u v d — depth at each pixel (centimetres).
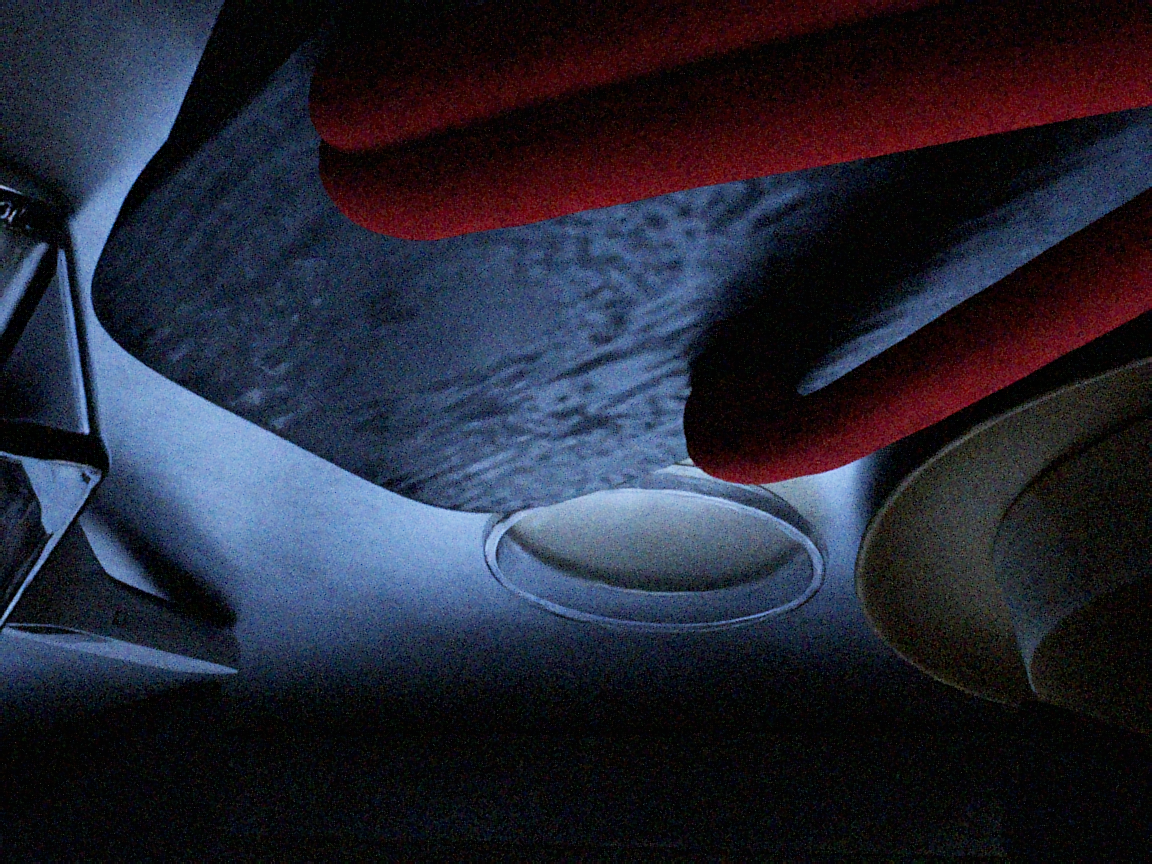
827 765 53.7
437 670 52.3
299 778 62.5
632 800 55.8
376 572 42.8
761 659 47.2
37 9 20.9
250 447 35.0
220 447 35.2
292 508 38.6
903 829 51.1
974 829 50.2
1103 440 29.0
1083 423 29.1
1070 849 6.2
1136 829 5.6
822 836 52.0
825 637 44.4
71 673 58.0
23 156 24.4
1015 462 31.1
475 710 57.3
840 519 35.7
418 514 38.1
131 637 41.0
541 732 59.5
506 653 49.4
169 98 22.6
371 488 36.7
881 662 46.3
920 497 32.7
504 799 58.0
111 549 43.2
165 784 6.1
